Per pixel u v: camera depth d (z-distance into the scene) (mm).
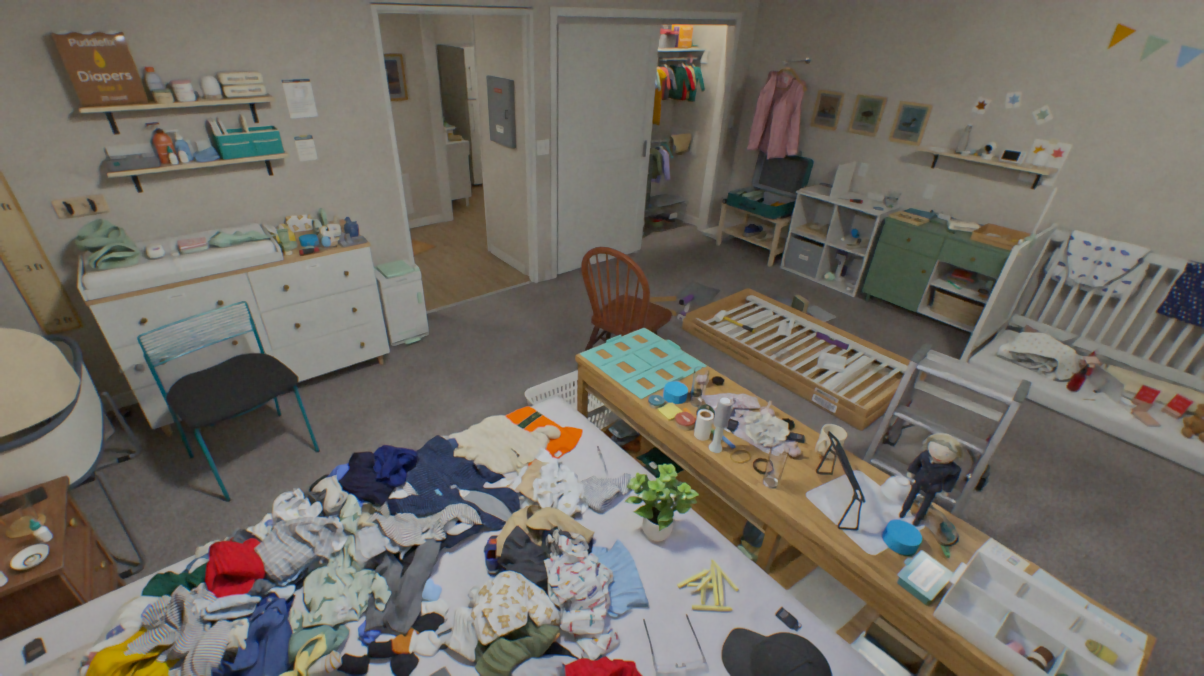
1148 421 3085
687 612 1576
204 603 1440
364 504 1838
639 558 1727
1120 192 3459
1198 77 3067
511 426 2219
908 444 3079
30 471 1894
